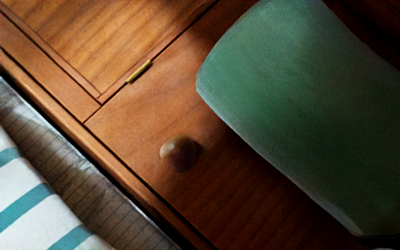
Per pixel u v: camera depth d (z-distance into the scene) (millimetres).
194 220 855
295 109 757
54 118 900
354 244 879
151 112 905
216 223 859
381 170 752
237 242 853
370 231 793
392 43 1021
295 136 761
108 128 885
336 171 759
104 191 879
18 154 723
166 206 857
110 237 861
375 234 801
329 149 753
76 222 699
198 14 980
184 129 903
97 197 876
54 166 883
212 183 879
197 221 855
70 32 933
